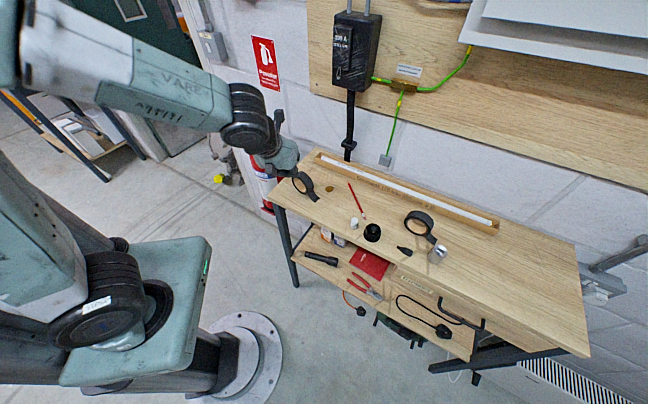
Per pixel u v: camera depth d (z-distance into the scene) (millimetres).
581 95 451
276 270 1533
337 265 1101
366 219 717
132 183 2022
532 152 558
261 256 1596
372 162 859
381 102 668
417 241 669
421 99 607
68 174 2080
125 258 421
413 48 541
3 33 163
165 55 249
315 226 1242
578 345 507
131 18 1584
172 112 265
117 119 1904
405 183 821
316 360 1219
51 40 179
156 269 537
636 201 533
